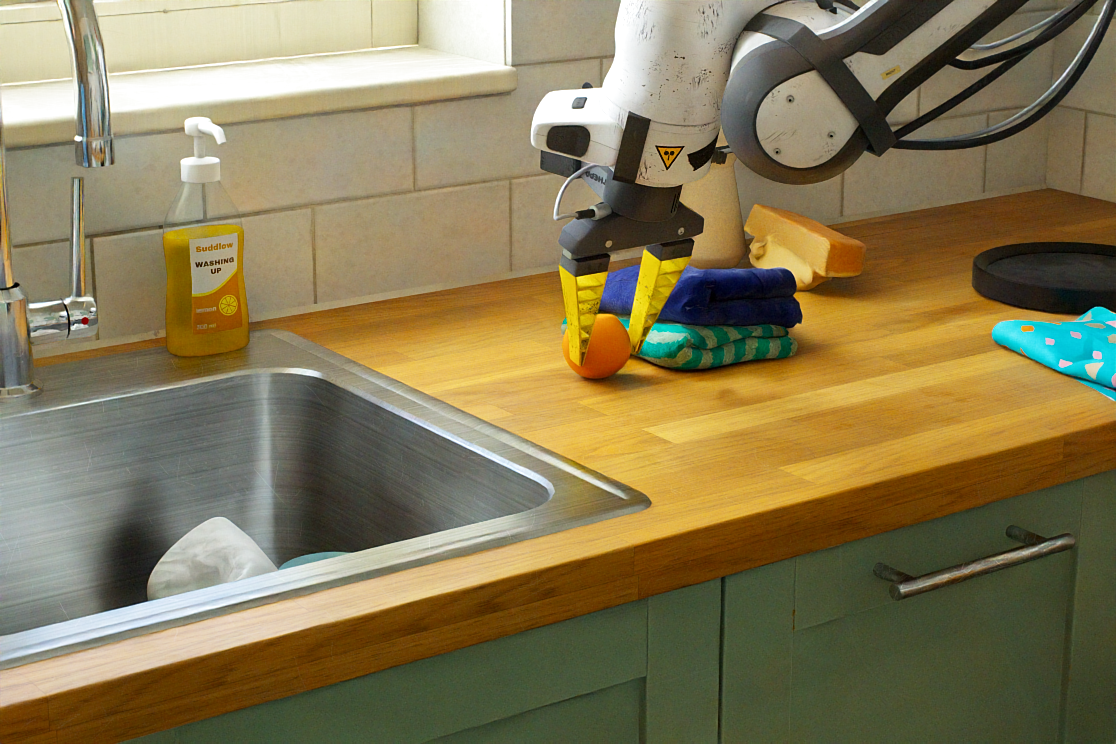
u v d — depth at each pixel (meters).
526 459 1.504
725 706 1.462
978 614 1.600
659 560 1.371
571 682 1.380
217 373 1.700
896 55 1.431
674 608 1.415
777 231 1.970
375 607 1.261
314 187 1.864
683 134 1.549
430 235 1.942
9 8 1.830
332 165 1.869
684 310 1.708
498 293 1.944
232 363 1.726
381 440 1.634
